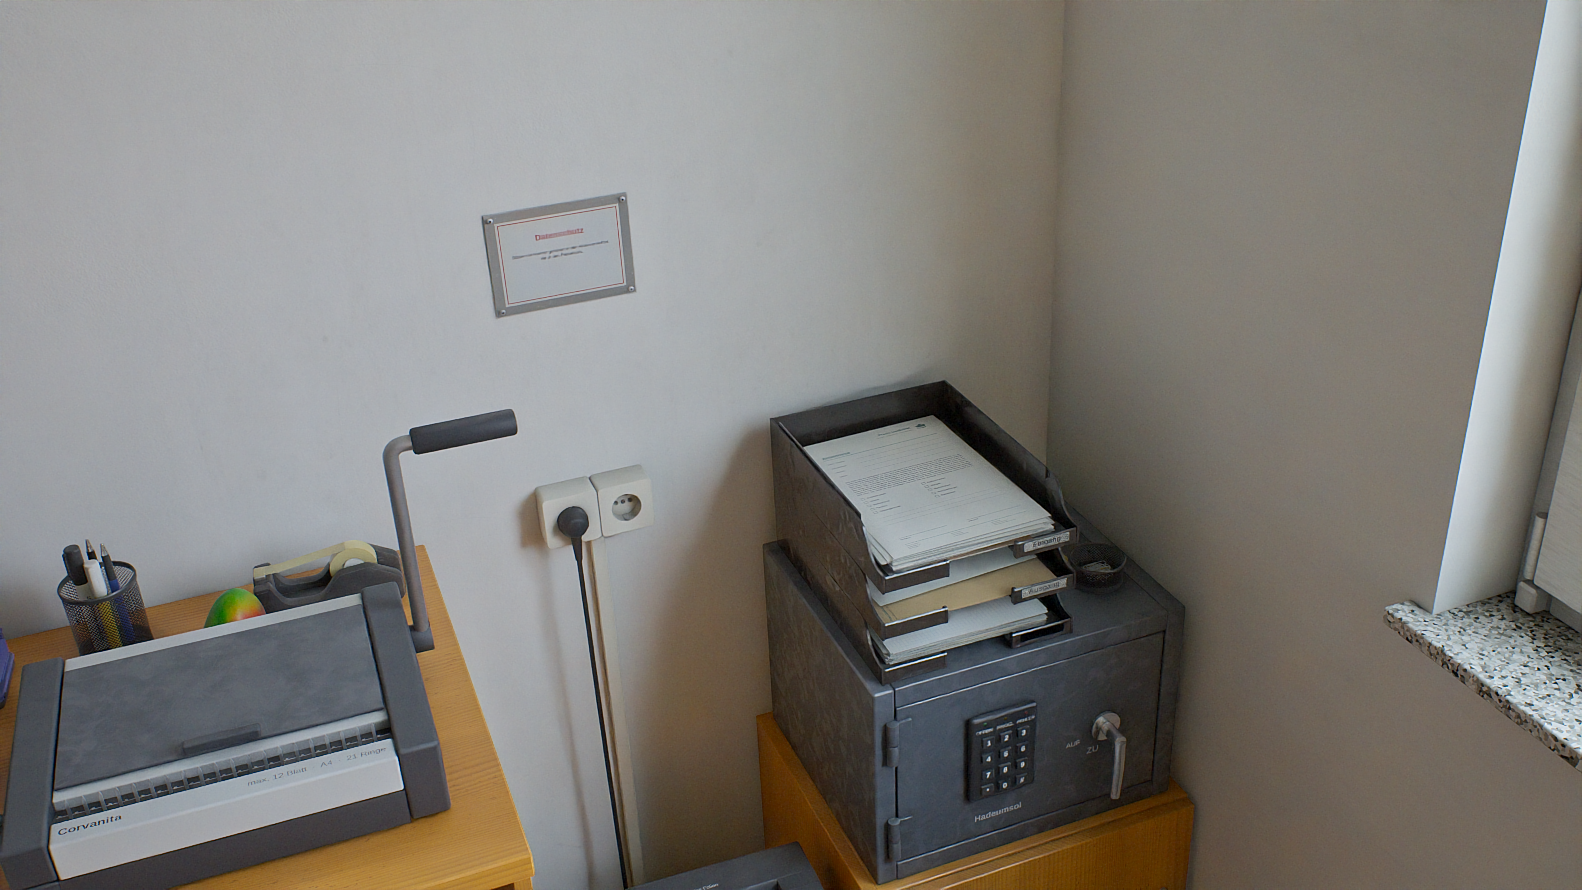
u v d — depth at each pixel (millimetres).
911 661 1807
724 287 1917
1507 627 1492
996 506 1834
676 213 1850
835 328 2003
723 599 2125
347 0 1607
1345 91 1478
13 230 1583
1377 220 1474
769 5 1780
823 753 2003
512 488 1928
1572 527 1432
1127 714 1940
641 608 2081
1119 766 1910
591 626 2063
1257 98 1605
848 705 1859
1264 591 1783
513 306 1820
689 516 2045
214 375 1726
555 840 2200
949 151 1952
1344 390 1573
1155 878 2048
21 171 1562
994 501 1845
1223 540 1841
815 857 2074
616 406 1933
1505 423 1436
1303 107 1540
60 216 1594
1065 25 1931
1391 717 1613
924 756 1838
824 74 1843
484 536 1943
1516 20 1268
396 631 1569
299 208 1681
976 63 1912
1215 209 1715
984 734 1843
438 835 1430
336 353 1768
